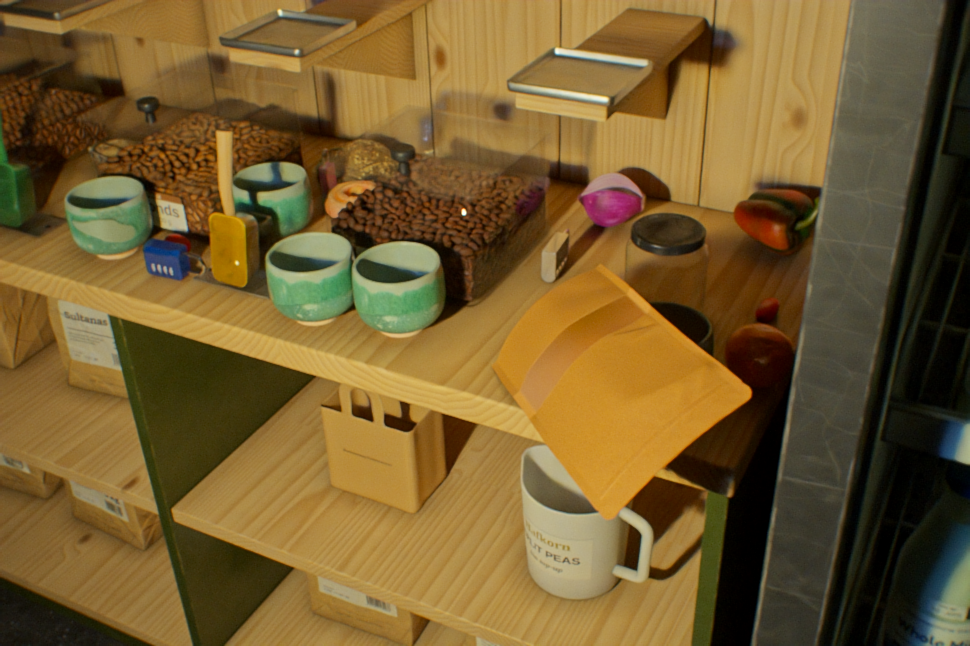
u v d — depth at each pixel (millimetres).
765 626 844
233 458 1636
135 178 1407
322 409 1499
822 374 708
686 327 1101
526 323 1121
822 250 665
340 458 1537
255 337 1218
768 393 1096
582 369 1006
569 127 1474
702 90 1360
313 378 1807
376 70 1451
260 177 1414
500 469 1598
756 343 1068
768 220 1290
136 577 1881
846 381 703
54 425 1717
